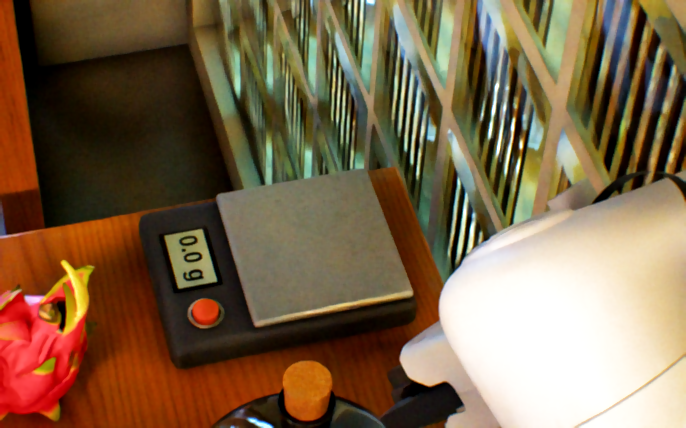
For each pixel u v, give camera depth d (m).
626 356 0.511
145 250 1.277
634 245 0.523
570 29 1.132
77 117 2.646
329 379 0.992
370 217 1.285
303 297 1.231
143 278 1.293
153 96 2.684
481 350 0.526
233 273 1.256
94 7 2.654
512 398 0.526
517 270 0.517
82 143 2.609
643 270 0.521
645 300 0.518
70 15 2.652
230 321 1.226
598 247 0.518
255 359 1.246
